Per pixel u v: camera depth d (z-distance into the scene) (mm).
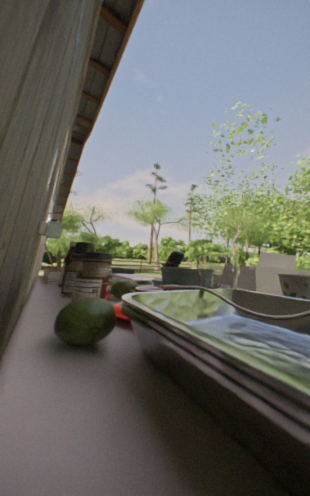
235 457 80
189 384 108
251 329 219
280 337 198
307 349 171
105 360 154
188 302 243
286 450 63
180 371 113
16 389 115
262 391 61
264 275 1306
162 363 133
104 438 86
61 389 117
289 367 137
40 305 323
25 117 240
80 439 85
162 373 140
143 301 207
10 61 155
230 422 84
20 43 167
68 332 159
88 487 67
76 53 751
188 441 87
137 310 152
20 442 82
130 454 79
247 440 78
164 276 500
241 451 83
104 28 1961
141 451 81
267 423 67
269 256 1656
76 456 77
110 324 176
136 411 103
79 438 85
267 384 63
